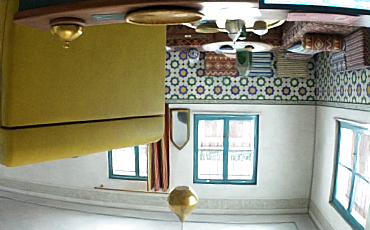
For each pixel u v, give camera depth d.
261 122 4.584
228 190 4.708
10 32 0.822
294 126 4.515
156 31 1.411
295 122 4.510
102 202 5.010
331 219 3.422
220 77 4.630
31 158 0.917
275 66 4.505
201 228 4.269
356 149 2.960
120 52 1.228
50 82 0.960
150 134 1.420
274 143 4.572
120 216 4.665
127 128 1.289
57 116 0.992
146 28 1.351
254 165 4.686
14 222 3.984
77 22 0.668
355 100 2.902
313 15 0.601
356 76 2.859
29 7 0.639
